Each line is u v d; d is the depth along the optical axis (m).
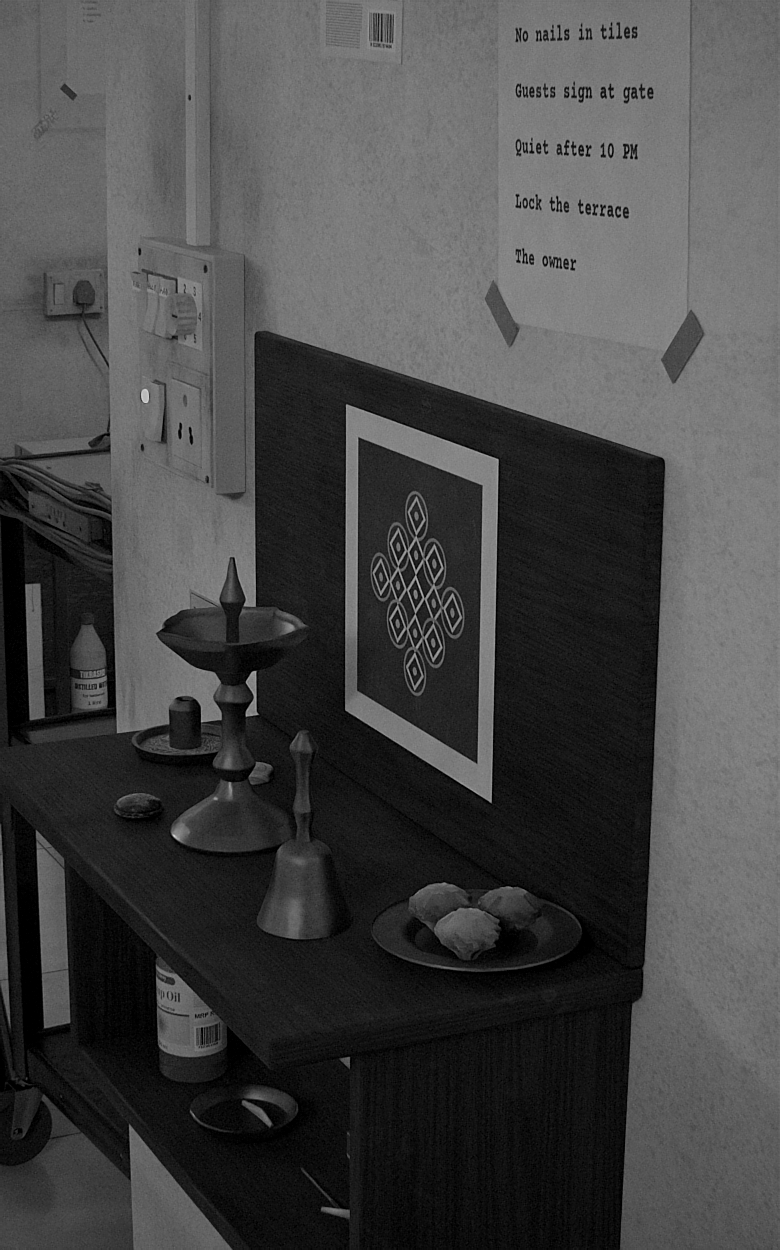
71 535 2.891
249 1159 1.610
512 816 1.447
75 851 1.530
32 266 5.291
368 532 1.593
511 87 1.372
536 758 1.411
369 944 1.374
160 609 2.030
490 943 1.327
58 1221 3.245
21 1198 3.307
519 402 1.407
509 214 1.391
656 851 1.318
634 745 1.304
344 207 1.602
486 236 1.422
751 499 1.195
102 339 5.407
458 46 1.427
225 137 1.784
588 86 1.293
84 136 5.270
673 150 1.222
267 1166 1.601
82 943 1.771
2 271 5.263
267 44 1.693
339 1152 1.622
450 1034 1.293
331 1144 1.634
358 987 1.313
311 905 1.381
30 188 5.244
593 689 1.339
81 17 5.197
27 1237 3.199
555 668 1.377
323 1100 1.701
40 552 5.466
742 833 1.235
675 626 1.275
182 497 1.951
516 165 1.377
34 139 5.220
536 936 1.373
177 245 1.838
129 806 1.575
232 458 1.808
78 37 5.205
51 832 1.576
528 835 1.430
